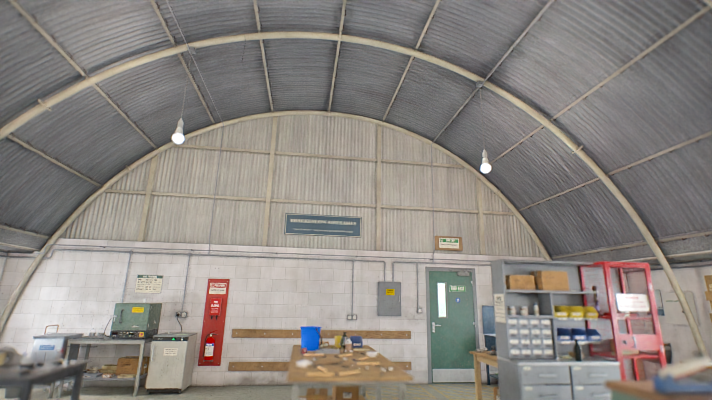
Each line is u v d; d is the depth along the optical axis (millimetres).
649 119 4653
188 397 5569
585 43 4500
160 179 7149
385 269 7185
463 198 7953
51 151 5452
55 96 4669
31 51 4166
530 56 5070
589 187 6090
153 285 6552
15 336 6070
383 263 7248
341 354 4277
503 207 8043
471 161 7980
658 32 3952
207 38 5300
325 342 4969
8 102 4433
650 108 4569
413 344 6947
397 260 7303
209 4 4757
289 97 7347
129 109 5886
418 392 6179
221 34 5329
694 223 4895
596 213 6252
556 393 3718
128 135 6379
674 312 5578
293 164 7601
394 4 5013
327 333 6746
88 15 4216
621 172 5452
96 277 6459
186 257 6753
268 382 6437
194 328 6481
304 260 7044
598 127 5257
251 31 5420
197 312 6552
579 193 6324
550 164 6420
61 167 5809
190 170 7272
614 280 4567
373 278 7147
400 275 7237
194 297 6605
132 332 5795
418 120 7627
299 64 6357
